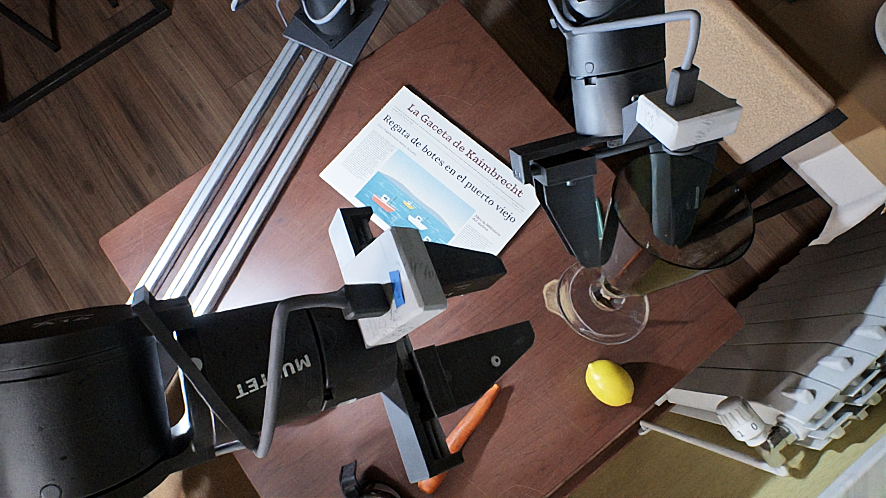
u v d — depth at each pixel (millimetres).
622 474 1179
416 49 795
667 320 702
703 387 976
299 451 671
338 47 767
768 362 879
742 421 737
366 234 279
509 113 770
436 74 785
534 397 682
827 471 732
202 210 734
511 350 276
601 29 259
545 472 662
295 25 776
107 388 173
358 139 756
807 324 905
